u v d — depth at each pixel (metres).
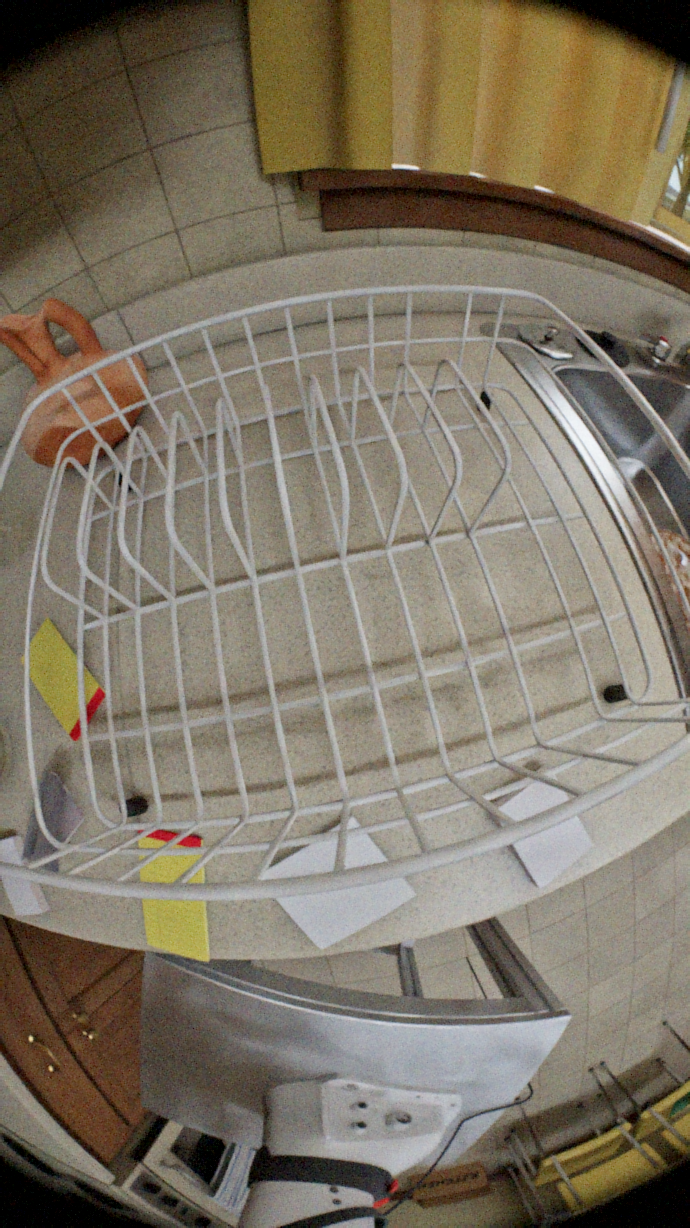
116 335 0.296
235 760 0.200
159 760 0.223
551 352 0.328
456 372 0.190
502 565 0.254
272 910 0.188
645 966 0.673
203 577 0.214
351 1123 0.102
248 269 0.274
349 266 0.294
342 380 0.324
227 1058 0.173
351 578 0.256
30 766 0.151
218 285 0.283
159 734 0.228
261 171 0.169
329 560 0.239
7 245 0.126
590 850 0.186
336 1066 0.171
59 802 0.191
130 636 0.252
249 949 0.178
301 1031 0.191
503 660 0.233
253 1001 0.205
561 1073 0.500
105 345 0.301
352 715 0.228
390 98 0.078
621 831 0.187
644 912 0.777
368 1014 0.205
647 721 0.148
